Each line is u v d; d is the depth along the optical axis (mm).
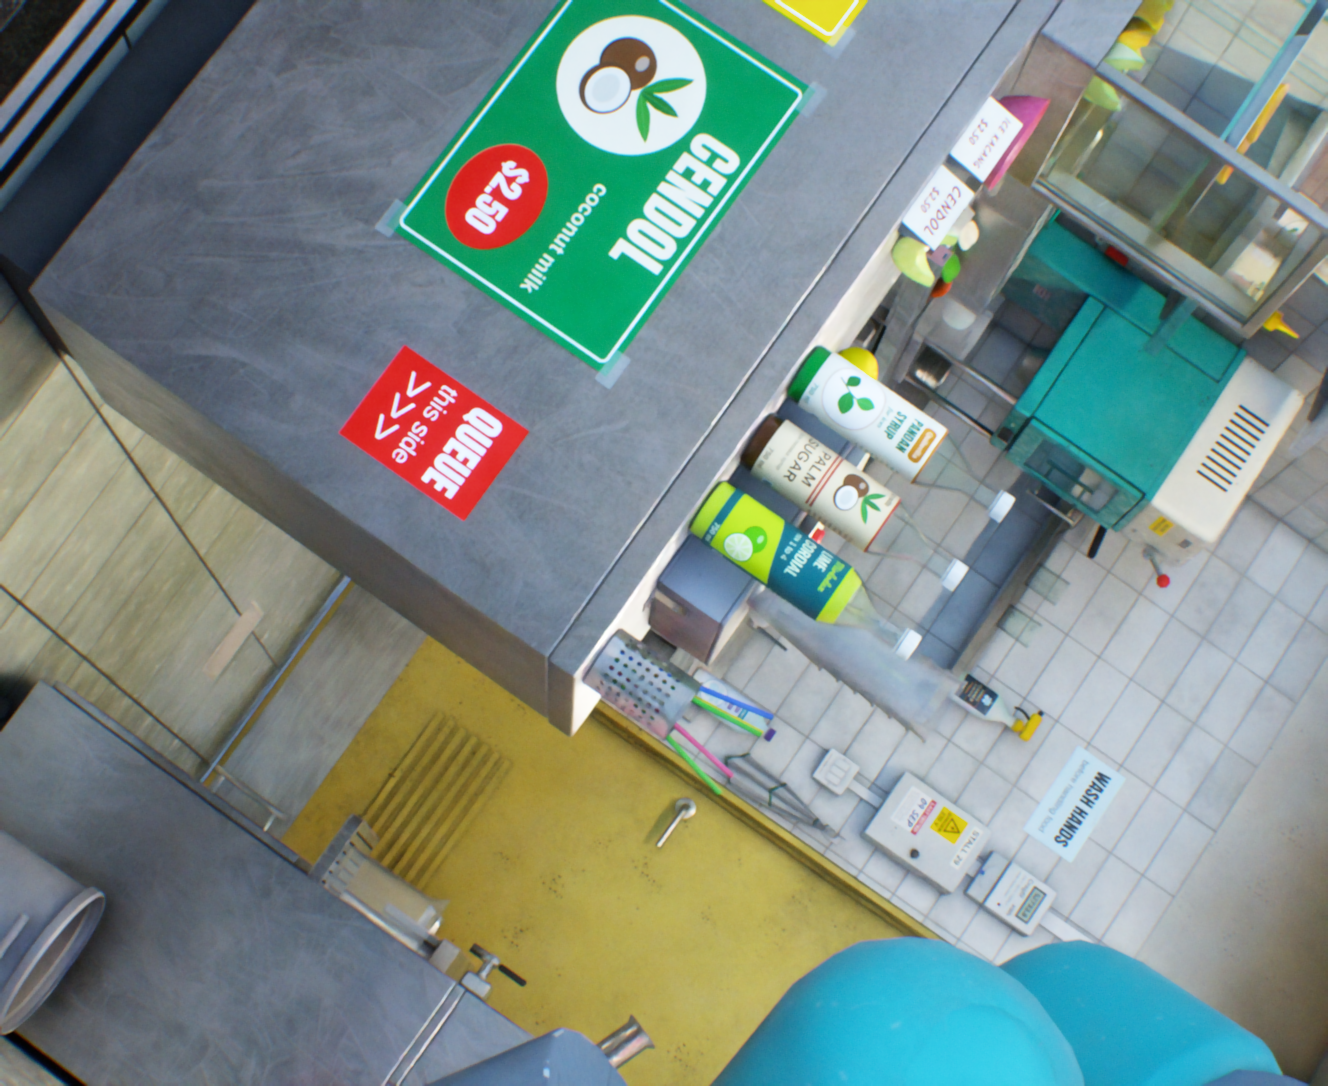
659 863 6406
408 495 2936
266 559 5546
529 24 3057
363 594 6507
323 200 3002
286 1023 4129
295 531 3375
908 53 3072
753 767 6313
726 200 3022
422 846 6388
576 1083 129
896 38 3075
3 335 3280
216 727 6192
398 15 3053
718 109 3045
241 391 2951
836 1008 144
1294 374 5684
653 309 2991
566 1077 128
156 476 4356
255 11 3046
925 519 6501
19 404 3500
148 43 3064
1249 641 6476
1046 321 5854
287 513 3256
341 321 2973
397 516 2930
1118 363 5516
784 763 6362
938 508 6509
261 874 4175
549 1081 125
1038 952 187
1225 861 6360
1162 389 5509
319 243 2991
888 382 5985
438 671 6478
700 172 3028
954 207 3058
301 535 3371
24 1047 4166
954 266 4843
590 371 2975
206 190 2998
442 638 3381
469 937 6348
